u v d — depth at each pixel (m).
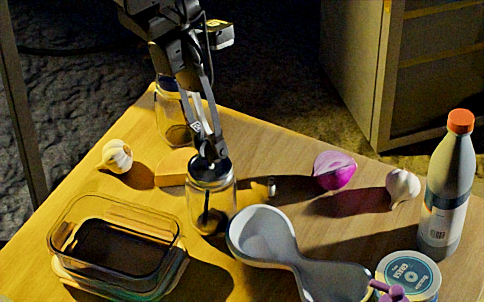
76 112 2.991
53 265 1.578
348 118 2.951
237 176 1.726
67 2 3.413
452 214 1.495
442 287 1.539
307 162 1.748
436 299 1.457
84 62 3.167
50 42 3.248
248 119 1.832
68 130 2.933
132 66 3.146
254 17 3.325
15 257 1.598
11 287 1.553
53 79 3.108
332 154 1.685
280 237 1.593
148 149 1.778
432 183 1.470
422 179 1.713
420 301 1.419
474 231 1.623
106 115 2.979
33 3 3.414
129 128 1.820
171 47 1.390
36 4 3.409
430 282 1.439
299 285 1.499
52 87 3.079
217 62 3.153
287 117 2.958
